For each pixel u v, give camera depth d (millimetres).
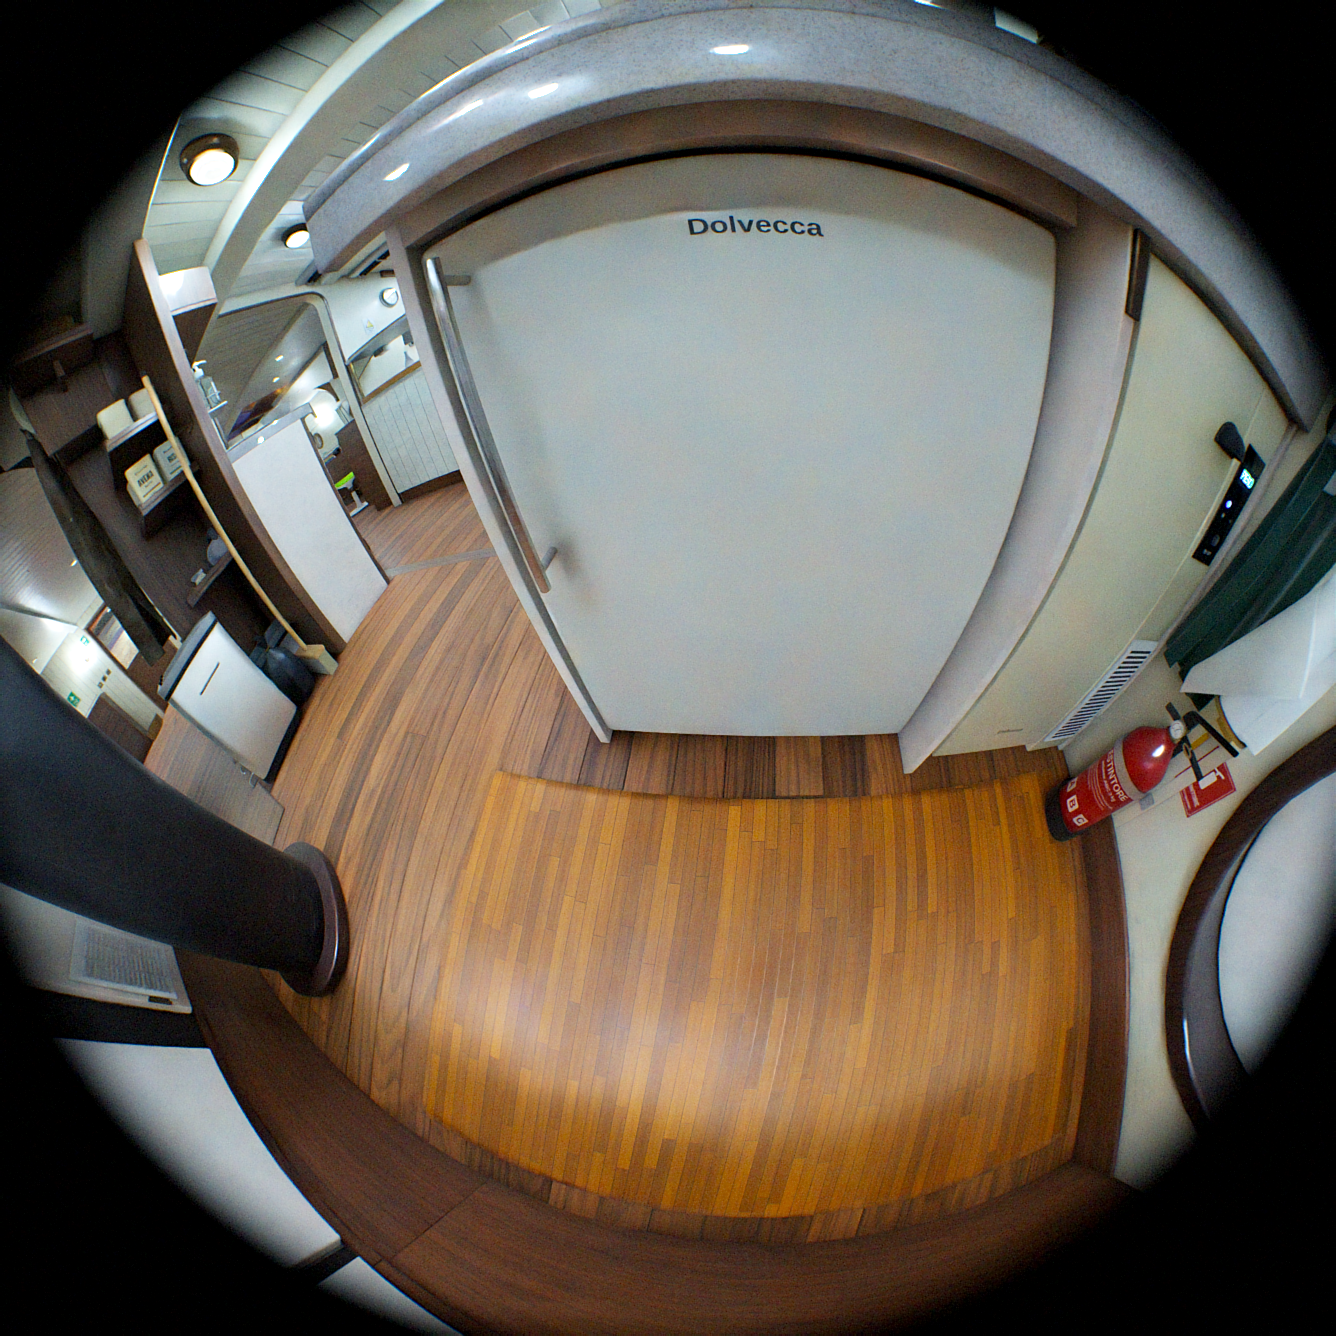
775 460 253
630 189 89
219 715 473
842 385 192
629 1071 265
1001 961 239
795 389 205
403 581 1260
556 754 664
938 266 88
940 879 384
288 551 741
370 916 431
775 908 430
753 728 564
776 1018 307
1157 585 129
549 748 674
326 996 263
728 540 320
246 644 843
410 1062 217
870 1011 275
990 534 244
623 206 101
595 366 209
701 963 389
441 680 839
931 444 204
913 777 518
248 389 1036
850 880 432
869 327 150
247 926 180
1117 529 128
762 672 455
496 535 339
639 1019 332
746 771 593
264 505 593
